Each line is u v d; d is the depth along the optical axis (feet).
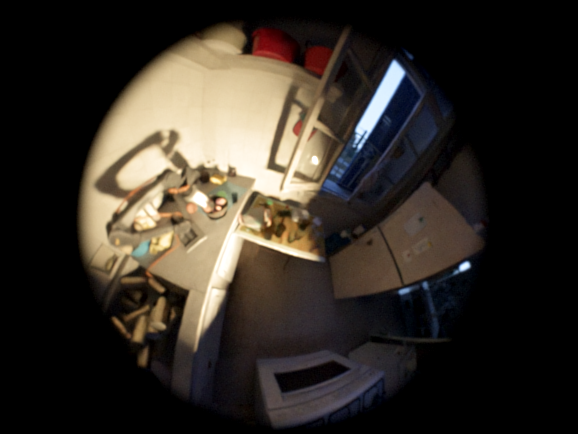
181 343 0.548
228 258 2.438
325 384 0.743
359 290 3.085
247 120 1.994
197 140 2.032
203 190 2.337
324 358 1.870
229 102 1.570
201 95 1.230
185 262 1.271
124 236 0.373
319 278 4.967
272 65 0.795
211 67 0.716
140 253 0.864
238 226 2.946
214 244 1.668
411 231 1.882
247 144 2.509
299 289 4.330
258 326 2.884
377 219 4.529
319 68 0.712
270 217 2.968
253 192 3.873
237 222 2.716
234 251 3.062
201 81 0.933
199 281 1.209
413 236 1.797
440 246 1.005
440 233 1.054
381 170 2.347
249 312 3.135
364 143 3.140
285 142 2.469
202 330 1.016
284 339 2.765
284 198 4.006
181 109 1.031
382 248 2.762
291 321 3.318
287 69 0.862
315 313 3.749
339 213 4.447
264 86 1.354
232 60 0.617
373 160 3.223
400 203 2.903
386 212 4.079
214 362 1.181
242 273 4.023
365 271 3.158
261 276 4.218
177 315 0.806
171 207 1.694
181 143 1.555
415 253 1.634
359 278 3.302
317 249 3.045
